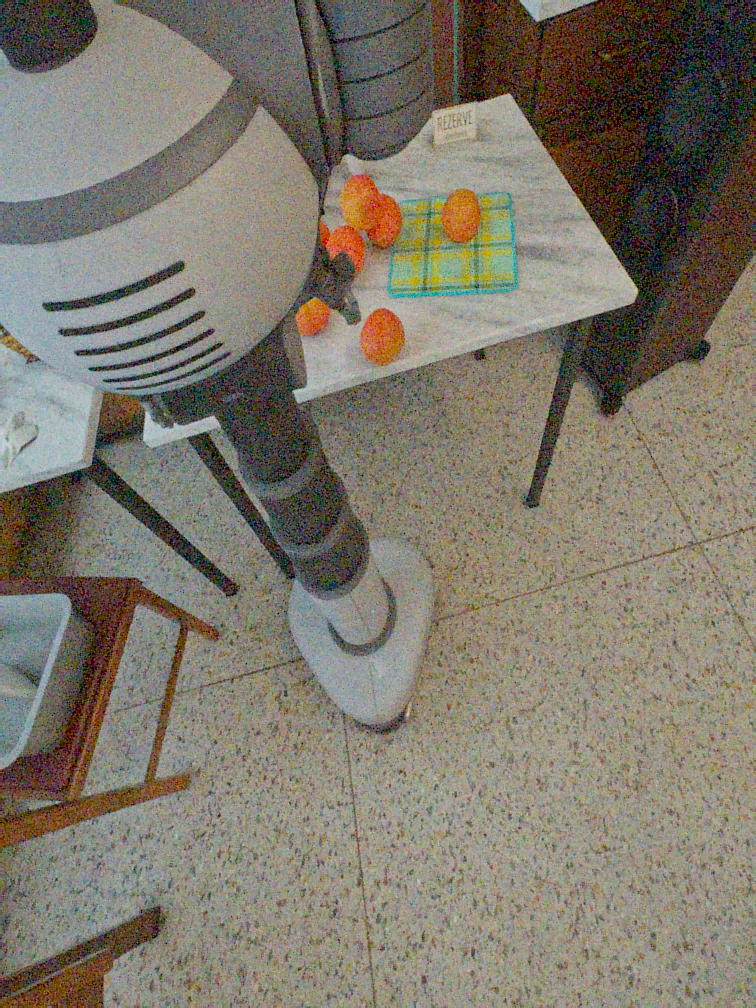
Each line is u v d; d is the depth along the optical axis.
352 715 1.016
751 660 1.157
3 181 0.225
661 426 1.495
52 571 1.607
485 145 1.038
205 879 1.126
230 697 1.316
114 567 1.575
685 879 0.993
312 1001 0.996
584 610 1.273
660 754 1.097
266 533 1.212
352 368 0.789
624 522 1.369
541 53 1.115
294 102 0.264
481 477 1.513
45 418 0.852
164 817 1.202
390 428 1.661
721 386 1.528
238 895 1.101
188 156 0.232
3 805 1.280
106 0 0.249
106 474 0.917
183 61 0.240
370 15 0.254
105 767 1.282
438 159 1.042
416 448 1.604
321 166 0.300
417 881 1.059
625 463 1.455
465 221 0.836
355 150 0.306
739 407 1.482
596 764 1.107
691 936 0.953
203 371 0.297
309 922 1.056
